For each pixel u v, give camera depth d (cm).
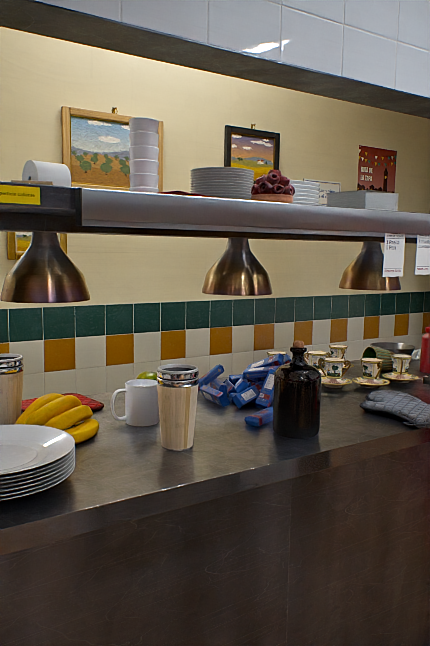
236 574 116.9
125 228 123.5
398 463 148.1
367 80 152.0
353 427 139.7
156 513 101.5
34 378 264.7
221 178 137.4
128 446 123.8
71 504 95.5
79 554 97.3
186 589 110.4
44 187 98.4
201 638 113.7
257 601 120.8
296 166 335.2
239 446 124.9
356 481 140.1
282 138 327.4
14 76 245.9
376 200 165.7
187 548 109.5
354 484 139.8
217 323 316.8
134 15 115.3
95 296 276.6
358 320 377.6
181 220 112.2
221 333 319.0
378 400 157.6
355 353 379.6
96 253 274.5
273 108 321.6
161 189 286.5
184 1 120.9
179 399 118.9
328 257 357.1
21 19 112.4
